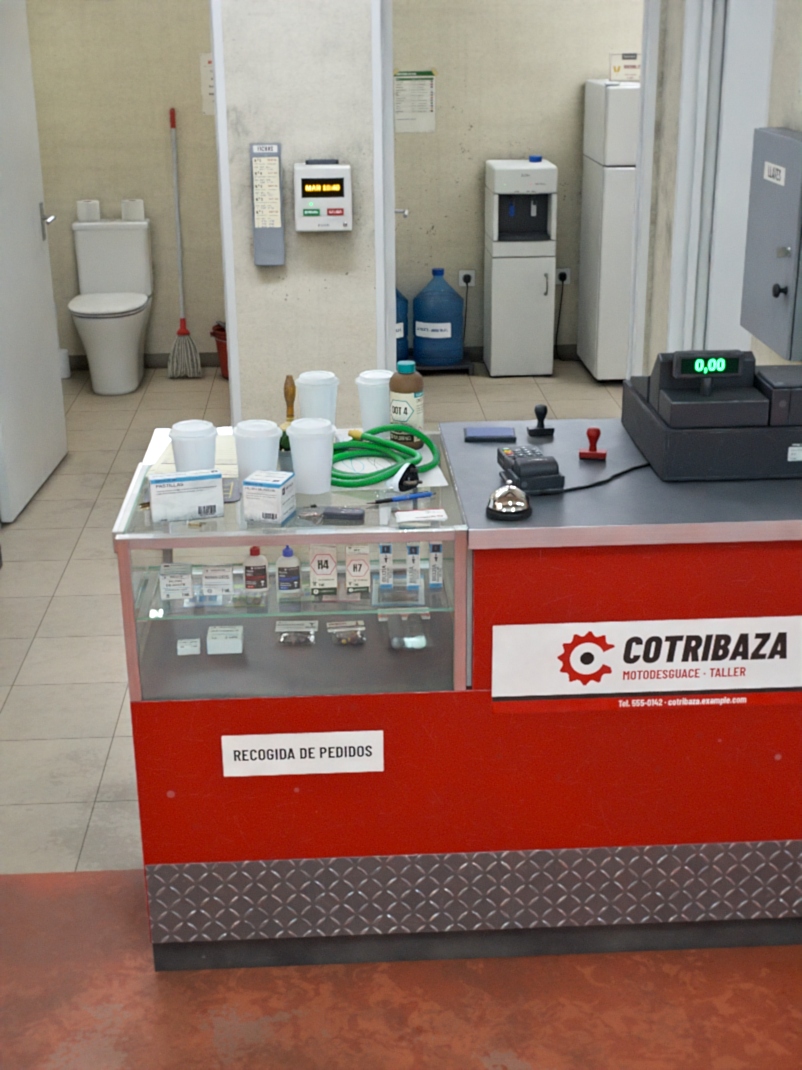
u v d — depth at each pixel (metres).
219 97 4.773
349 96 4.794
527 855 2.789
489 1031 2.698
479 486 2.741
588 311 7.347
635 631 2.636
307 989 2.818
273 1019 2.736
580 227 7.535
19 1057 2.644
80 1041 2.683
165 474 2.564
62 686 4.088
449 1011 2.752
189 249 7.468
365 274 5.002
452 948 2.893
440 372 7.519
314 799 2.723
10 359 5.360
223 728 2.661
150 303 7.326
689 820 2.783
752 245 3.604
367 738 2.683
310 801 2.724
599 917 2.848
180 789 2.700
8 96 5.347
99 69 7.138
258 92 4.774
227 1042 2.677
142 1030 2.710
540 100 7.301
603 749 2.718
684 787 2.757
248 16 4.690
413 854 2.777
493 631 2.621
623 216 6.900
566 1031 2.696
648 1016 2.733
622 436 3.046
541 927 2.886
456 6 7.124
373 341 5.086
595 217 7.084
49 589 4.770
